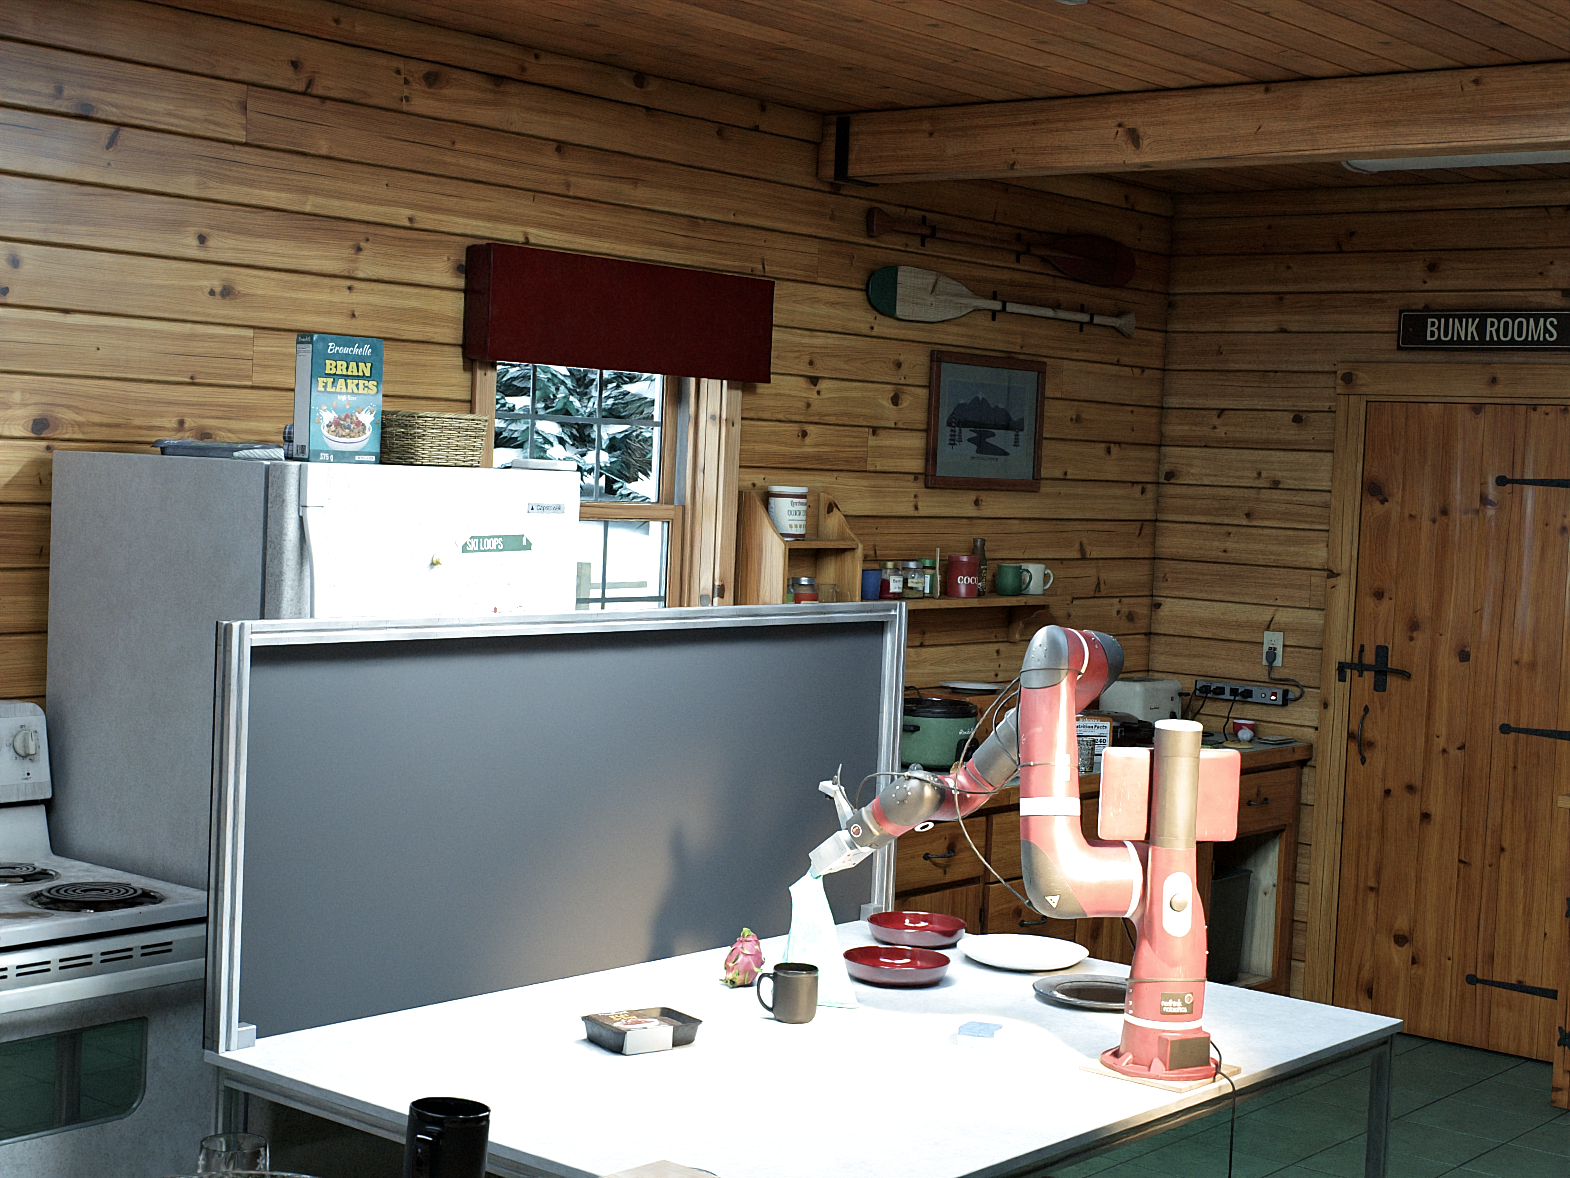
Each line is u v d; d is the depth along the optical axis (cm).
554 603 479.2
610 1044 414.2
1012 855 646.7
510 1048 414.0
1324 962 777.1
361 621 419.2
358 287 534.8
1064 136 608.0
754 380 631.4
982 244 719.5
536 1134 362.8
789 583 641.9
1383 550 762.1
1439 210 751.0
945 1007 460.0
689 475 639.5
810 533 665.5
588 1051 414.3
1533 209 731.6
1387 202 759.9
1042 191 748.6
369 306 537.7
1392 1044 465.8
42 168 470.0
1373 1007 766.4
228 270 506.7
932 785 440.8
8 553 470.0
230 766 399.5
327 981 424.0
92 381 482.3
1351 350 770.4
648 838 486.8
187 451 466.4
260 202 512.0
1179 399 810.7
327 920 423.1
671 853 492.6
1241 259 795.1
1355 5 476.2
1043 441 758.4
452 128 553.5
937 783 439.7
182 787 445.7
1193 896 413.2
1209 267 802.7
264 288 514.4
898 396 696.3
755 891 514.4
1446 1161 620.1
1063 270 755.8
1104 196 773.5
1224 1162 610.4
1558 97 526.6
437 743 440.4
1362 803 767.9
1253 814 754.2
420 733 437.0
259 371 514.9
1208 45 527.3
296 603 427.8
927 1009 457.7
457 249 557.4
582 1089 389.5
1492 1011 741.1
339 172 528.3
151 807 451.9
